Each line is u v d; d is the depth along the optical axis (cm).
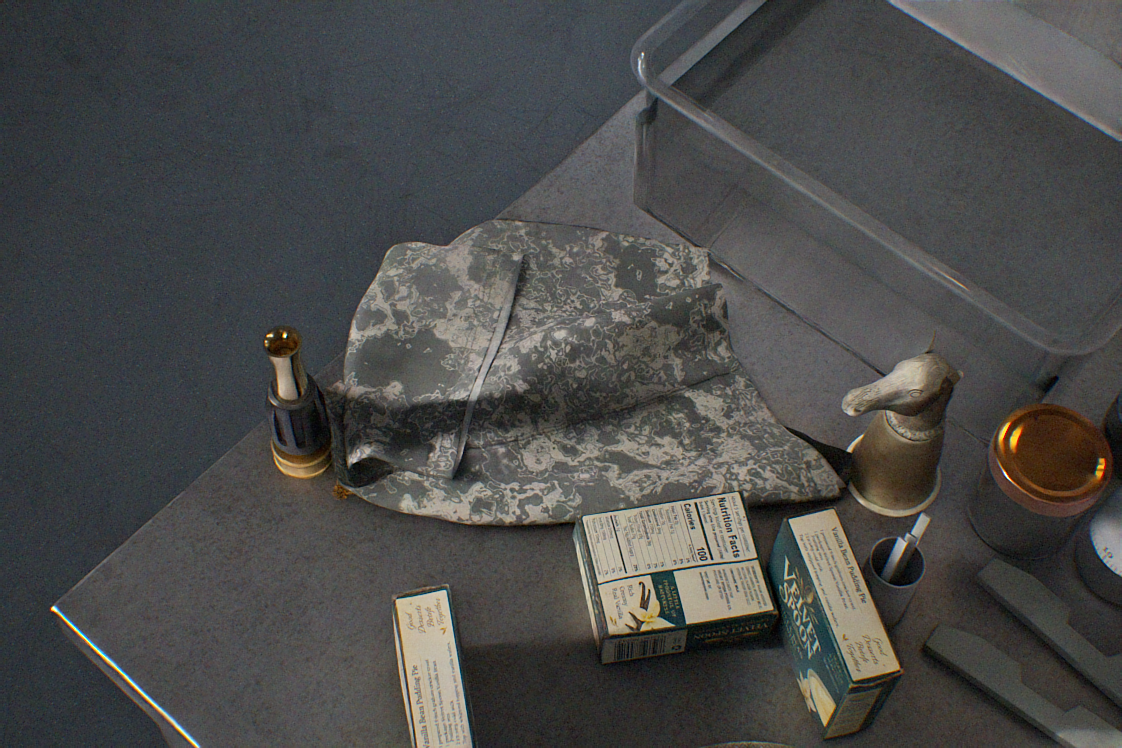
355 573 102.1
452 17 252.3
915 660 99.8
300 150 237.2
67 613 100.2
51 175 233.7
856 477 105.8
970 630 100.9
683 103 104.2
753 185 105.8
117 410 212.7
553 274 114.6
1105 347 112.6
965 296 96.5
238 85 243.8
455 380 108.4
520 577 102.2
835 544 94.0
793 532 94.2
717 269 115.5
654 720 97.3
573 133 240.1
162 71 245.0
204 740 96.0
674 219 115.6
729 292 114.4
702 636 98.0
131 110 240.7
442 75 245.8
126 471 207.9
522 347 107.8
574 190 119.1
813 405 109.5
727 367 110.7
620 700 97.9
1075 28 123.7
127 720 190.0
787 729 97.2
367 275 225.4
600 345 107.9
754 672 99.1
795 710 97.8
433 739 87.2
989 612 101.6
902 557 95.6
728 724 97.3
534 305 112.9
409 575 102.1
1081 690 98.9
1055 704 98.4
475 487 103.4
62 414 212.2
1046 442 98.8
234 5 252.7
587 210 118.1
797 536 94.1
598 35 250.9
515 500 102.9
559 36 250.7
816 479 103.9
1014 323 96.5
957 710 98.1
